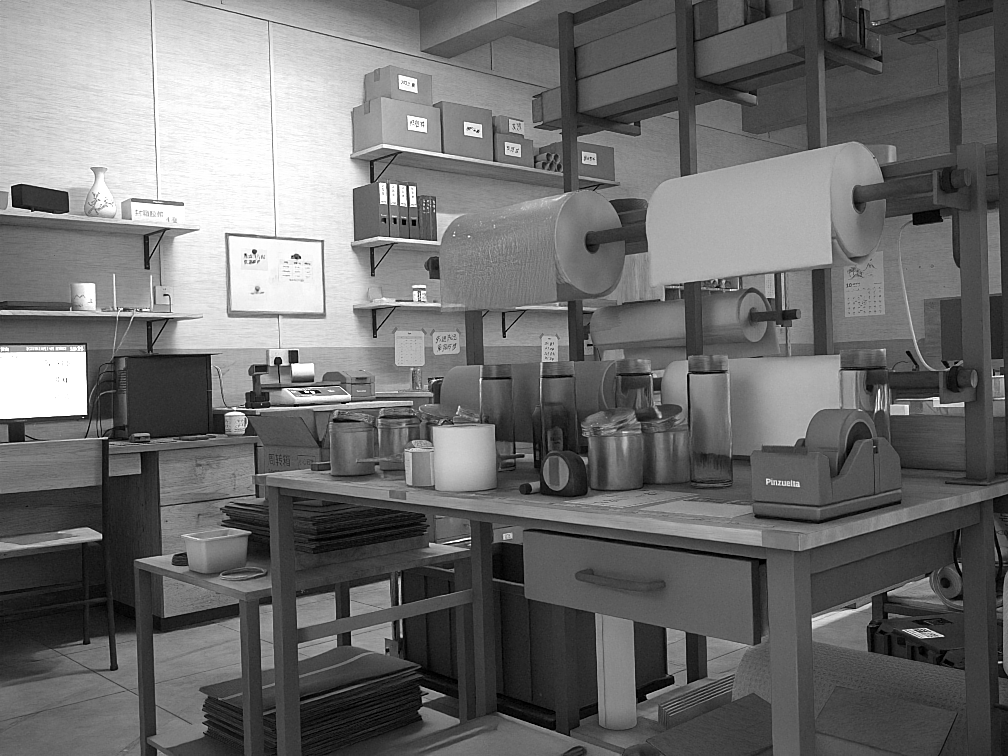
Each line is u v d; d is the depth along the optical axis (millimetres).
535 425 1798
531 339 6284
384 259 5518
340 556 2270
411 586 2814
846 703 1651
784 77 1988
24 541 3450
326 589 4578
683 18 1949
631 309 2172
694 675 2611
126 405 4155
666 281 1644
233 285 4881
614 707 2256
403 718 2404
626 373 1641
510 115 6195
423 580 2761
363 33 5450
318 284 5211
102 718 2926
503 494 1498
